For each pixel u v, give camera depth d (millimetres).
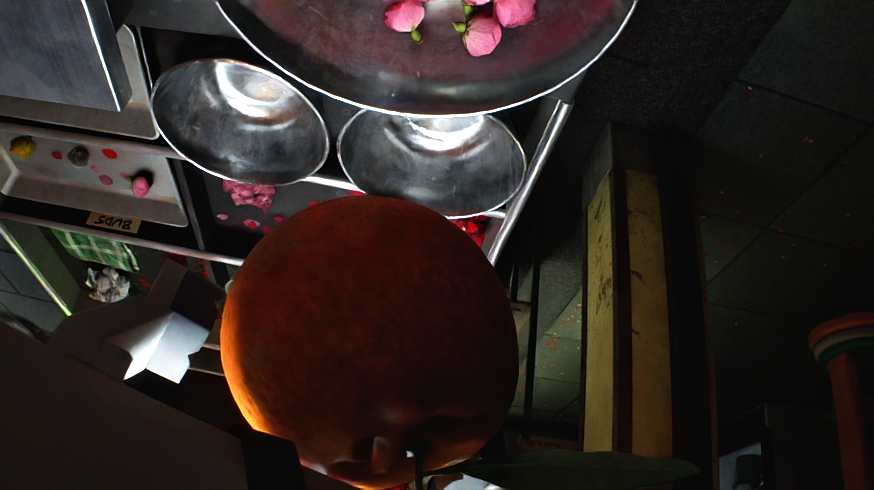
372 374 110
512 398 134
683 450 1190
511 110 614
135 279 1081
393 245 120
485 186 640
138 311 107
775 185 1792
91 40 346
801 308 2418
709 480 1171
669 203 1507
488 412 129
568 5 384
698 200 1918
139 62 545
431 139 661
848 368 2301
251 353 119
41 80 381
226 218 857
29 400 70
